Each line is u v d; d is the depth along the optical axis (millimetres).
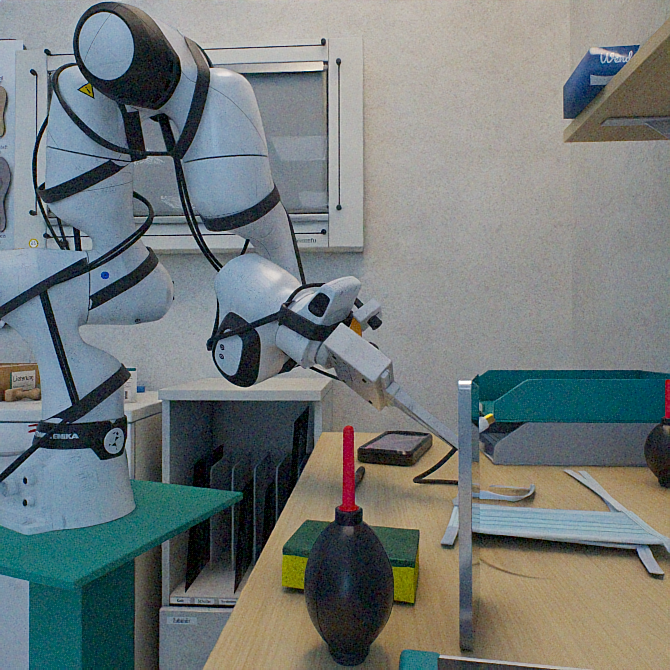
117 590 757
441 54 1510
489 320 1492
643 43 669
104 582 735
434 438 988
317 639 325
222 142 622
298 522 534
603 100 751
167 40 590
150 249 790
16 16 1591
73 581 545
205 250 729
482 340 1492
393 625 341
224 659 305
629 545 453
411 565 365
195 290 1546
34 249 711
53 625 715
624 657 306
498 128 1497
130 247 737
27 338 710
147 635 1189
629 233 1153
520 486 663
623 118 802
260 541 1359
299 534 413
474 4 1506
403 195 1511
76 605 700
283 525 525
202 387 1201
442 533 503
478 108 1501
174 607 1165
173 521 722
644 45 639
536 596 379
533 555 451
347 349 580
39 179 1486
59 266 706
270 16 1542
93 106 652
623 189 1180
